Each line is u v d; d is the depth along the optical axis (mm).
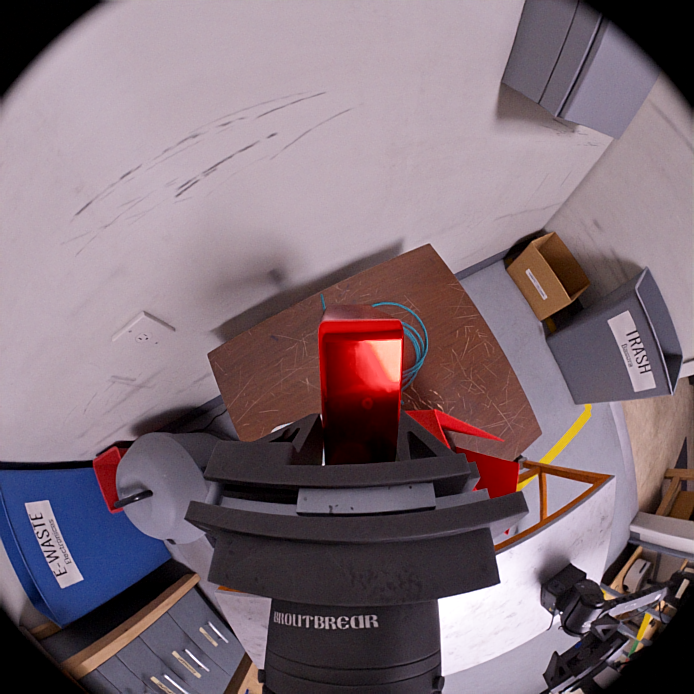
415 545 51
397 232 470
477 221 569
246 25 62
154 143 124
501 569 301
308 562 51
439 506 62
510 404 344
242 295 417
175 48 54
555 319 948
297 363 373
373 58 127
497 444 330
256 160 205
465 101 199
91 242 158
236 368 375
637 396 468
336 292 398
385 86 165
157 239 220
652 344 370
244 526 57
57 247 126
